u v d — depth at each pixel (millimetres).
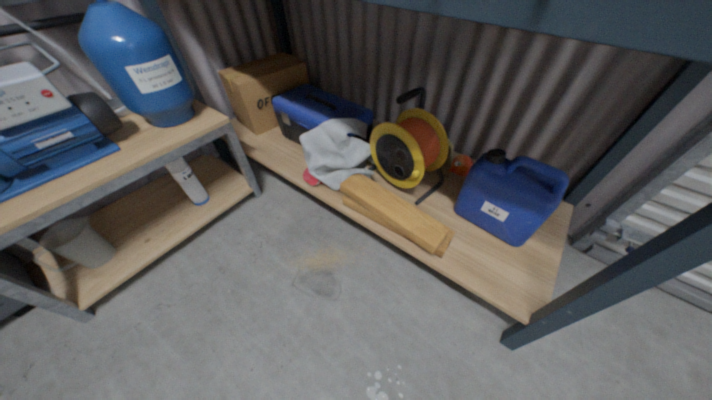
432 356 747
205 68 1120
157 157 750
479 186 737
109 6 619
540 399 683
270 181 1231
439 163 883
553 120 834
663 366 735
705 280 820
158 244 919
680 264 350
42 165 680
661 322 815
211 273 915
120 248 907
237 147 951
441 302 852
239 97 1057
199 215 1008
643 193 753
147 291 870
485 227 812
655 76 642
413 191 948
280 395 684
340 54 1181
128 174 712
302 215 1094
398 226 767
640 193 758
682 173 675
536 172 711
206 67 1120
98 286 814
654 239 380
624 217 823
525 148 946
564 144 854
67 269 852
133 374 713
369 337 780
